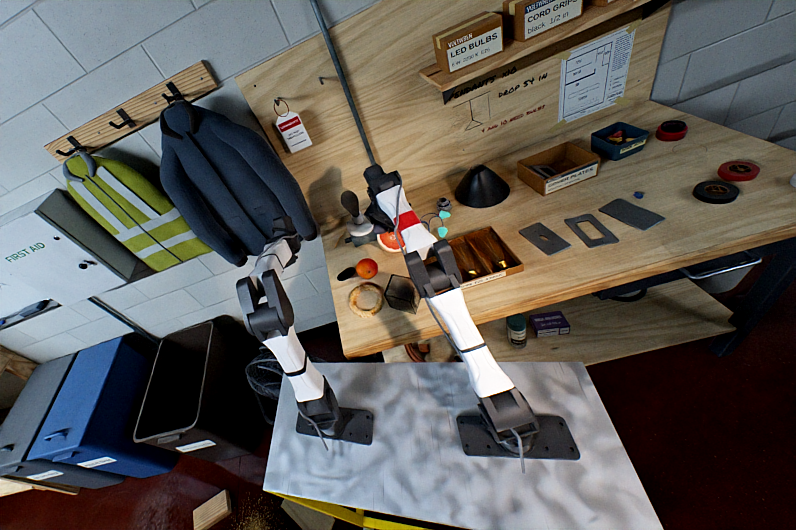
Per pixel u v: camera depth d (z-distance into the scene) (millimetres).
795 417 1052
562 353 1257
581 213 945
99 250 1302
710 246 754
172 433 1355
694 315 1174
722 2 980
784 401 1085
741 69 1115
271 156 1041
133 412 1680
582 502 551
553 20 843
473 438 664
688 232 793
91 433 1445
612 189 958
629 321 1241
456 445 674
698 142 950
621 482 549
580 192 995
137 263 1516
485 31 848
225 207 1169
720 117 1228
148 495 1748
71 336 1849
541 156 1094
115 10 894
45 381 1773
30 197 1253
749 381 1148
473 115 1136
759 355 1182
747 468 1022
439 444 687
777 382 1120
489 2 923
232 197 1139
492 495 602
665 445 1124
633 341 1194
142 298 1678
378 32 953
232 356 1789
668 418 1165
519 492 590
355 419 780
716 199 805
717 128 956
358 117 1092
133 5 890
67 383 1684
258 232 1264
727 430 1091
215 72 1012
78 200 1166
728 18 1009
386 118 1123
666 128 982
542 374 699
